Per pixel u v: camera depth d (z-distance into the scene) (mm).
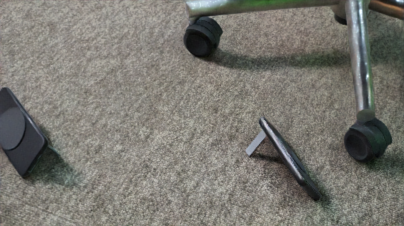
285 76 1270
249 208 1033
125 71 1238
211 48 1261
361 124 1103
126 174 1059
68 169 1056
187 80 1236
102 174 1055
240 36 1348
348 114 1209
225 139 1135
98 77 1219
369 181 1097
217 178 1071
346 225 1027
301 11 1431
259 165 1099
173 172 1071
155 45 1301
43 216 987
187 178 1065
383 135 1096
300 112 1201
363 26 1211
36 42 1274
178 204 1026
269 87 1243
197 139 1129
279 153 1049
